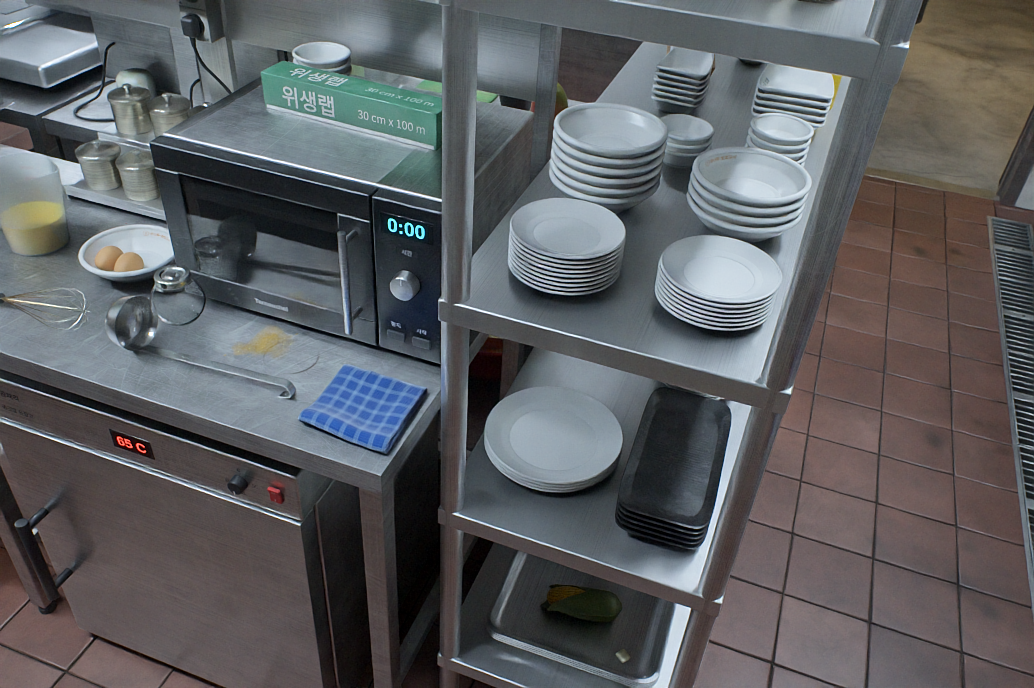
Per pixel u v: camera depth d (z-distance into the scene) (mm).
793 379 1006
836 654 2003
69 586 1808
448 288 1099
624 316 1109
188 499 1451
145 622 1779
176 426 1317
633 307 1125
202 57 1913
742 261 1136
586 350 1077
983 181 3970
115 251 1528
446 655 1598
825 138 1573
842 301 3144
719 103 1675
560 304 1122
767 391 1016
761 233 1214
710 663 1965
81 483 1546
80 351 1382
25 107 2064
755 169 1307
